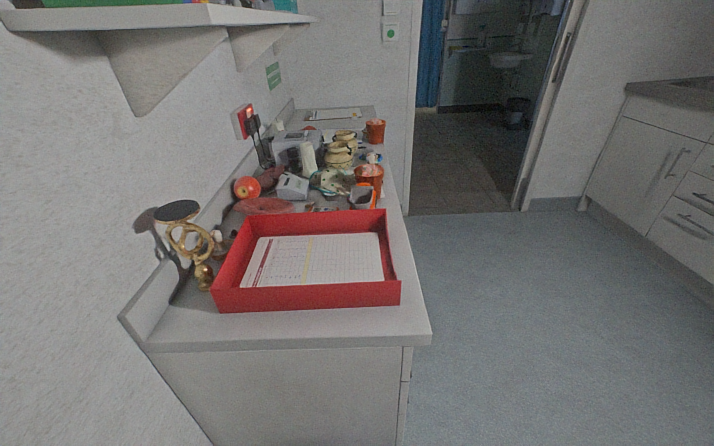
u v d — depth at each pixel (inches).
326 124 63.54
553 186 89.49
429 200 103.02
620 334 57.48
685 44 69.47
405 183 88.61
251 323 21.88
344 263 26.34
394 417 27.38
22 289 14.44
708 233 59.03
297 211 34.66
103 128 19.24
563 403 47.95
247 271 26.11
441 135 158.16
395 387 24.37
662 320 59.63
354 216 29.66
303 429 28.83
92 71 18.72
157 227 23.81
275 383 24.05
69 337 16.52
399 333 20.55
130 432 20.44
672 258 68.15
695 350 54.35
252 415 27.19
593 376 51.23
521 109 152.17
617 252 76.44
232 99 39.37
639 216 72.59
